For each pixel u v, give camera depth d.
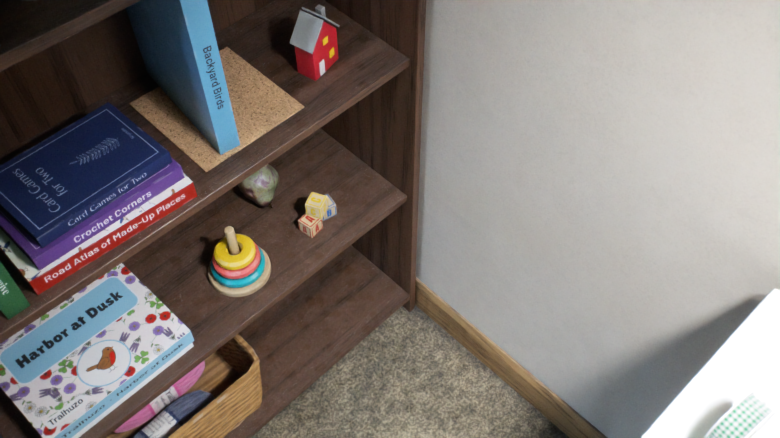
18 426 1.292
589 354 1.485
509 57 1.174
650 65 0.996
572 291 1.405
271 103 1.228
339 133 1.626
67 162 1.063
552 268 1.409
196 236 1.508
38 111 1.174
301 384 1.703
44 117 1.187
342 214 1.538
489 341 1.744
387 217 1.687
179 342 1.327
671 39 0.953
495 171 1.365
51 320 1.344
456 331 1.822
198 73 1.046
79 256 1.038
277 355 1.743
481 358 1.807
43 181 1.044
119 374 1.285
